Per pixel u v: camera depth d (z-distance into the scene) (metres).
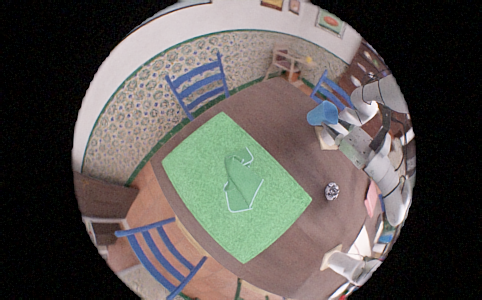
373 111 0.129
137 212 0.933
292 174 0.391
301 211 0.343
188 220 0.334
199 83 0.572
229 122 0.455
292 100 0.517
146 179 1.099
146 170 1.138
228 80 1.205
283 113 0.482
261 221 0.336
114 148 0.556
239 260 0.285
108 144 0.452
